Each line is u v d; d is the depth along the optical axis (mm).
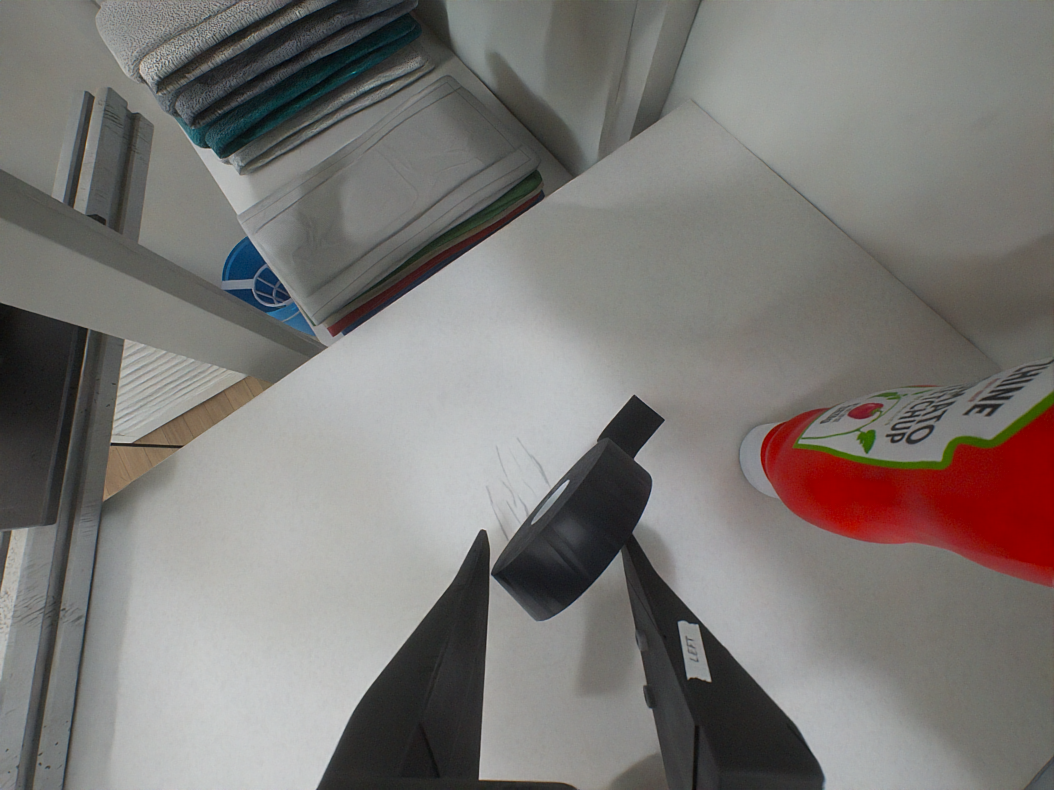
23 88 597
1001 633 176
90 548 201
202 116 384
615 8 263
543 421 209
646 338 218
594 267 230
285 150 456
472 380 217
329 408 217
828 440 131
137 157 255
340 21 388
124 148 252
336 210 364
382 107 473
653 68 236
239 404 1180
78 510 198
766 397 207
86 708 187
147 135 265
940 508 89
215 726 182
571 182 245
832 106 195
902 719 170
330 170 381
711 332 217
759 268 225
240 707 184
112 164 238
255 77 393
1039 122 145
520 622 186
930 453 94
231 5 348
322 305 344
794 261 225
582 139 383
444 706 93
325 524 202
